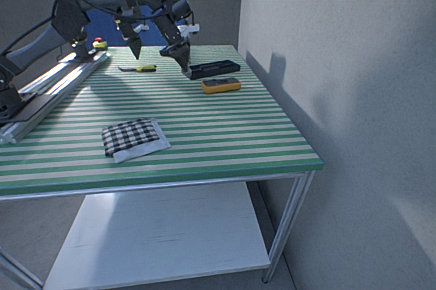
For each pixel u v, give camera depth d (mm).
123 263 915
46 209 1394
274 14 1116
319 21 738
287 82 1011
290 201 694
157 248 968
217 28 1878
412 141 447
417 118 434
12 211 1379
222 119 734
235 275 1089
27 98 725
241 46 1859
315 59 775
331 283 757
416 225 448
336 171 694
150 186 546
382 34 501
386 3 487
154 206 1151
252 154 584
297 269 1020
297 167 554
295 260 1036
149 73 1105
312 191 847
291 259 1082
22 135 629
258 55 1414
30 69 1900
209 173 528
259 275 1091
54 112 761
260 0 1314
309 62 815
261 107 810
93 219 1084
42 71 1921
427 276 432
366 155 569
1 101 651
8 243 1210
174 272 888
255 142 629
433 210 414
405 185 467
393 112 485
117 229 1041
